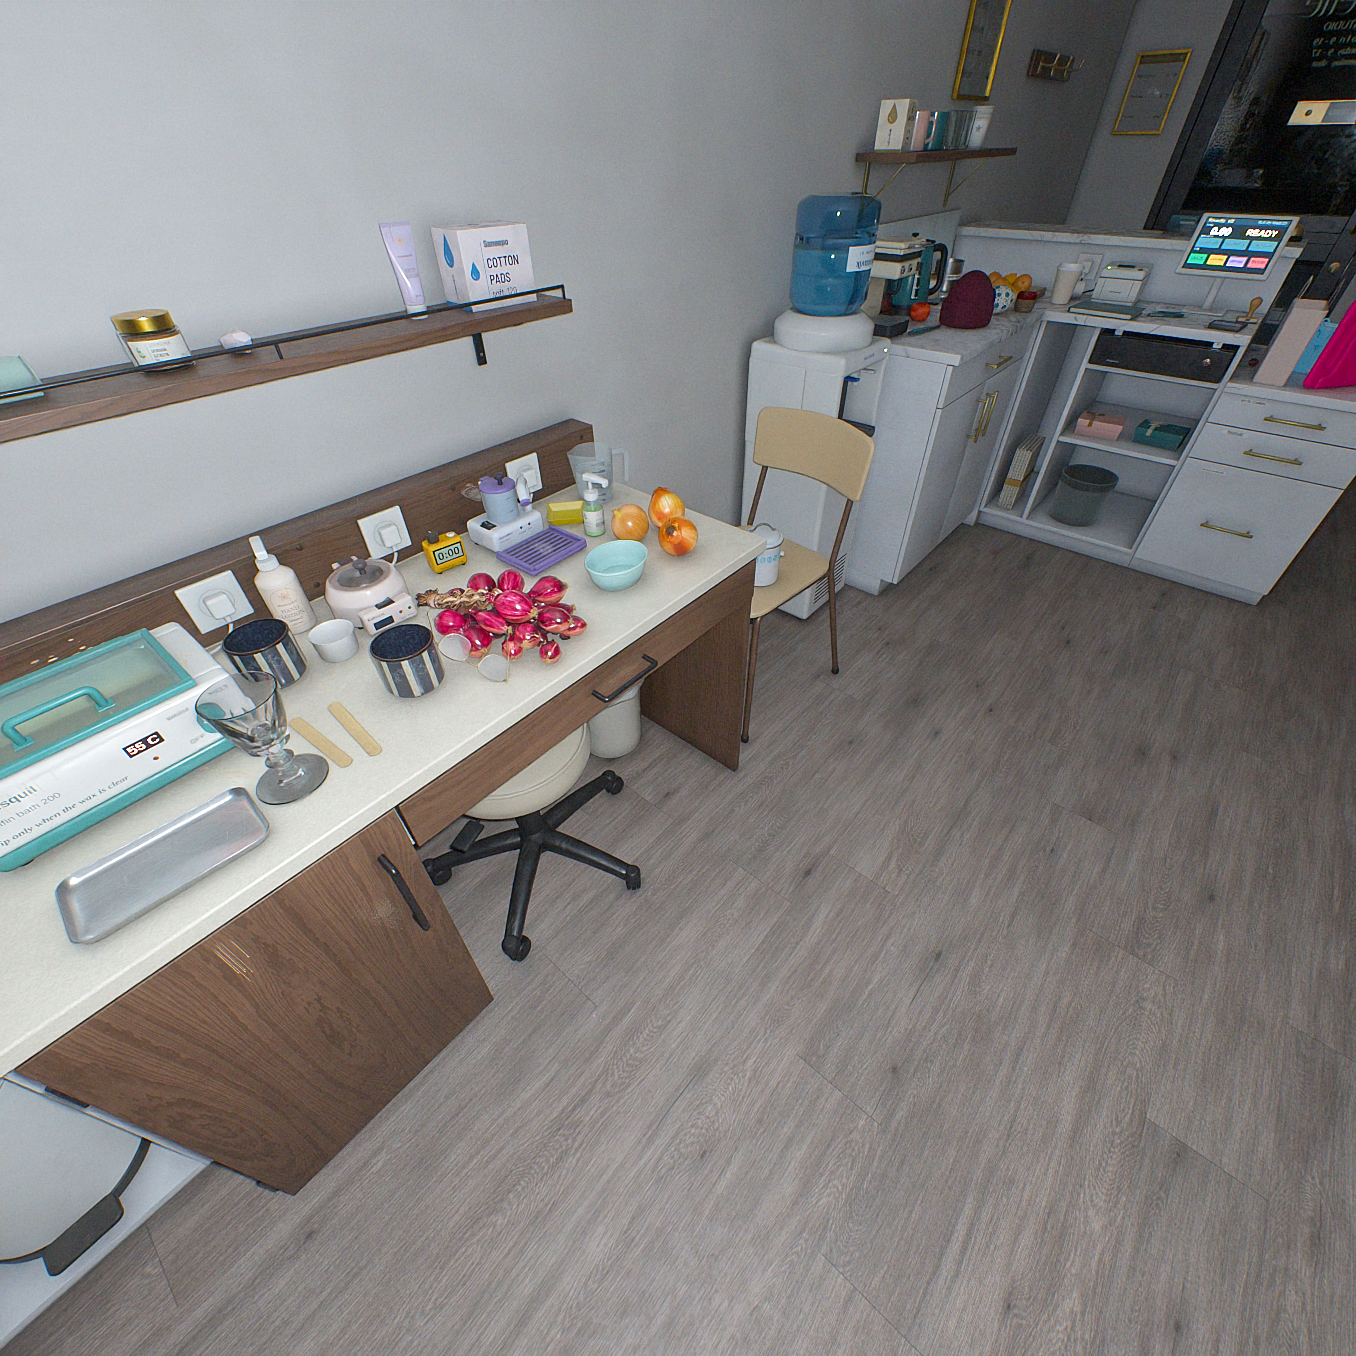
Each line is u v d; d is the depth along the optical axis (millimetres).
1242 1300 978
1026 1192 1081
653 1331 959
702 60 1377
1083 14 2742
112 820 777
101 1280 1009
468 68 1042
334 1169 1115
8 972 636
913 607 2418
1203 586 2482
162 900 684
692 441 1917
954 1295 986
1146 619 2343
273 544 1053
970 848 1601
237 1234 1049
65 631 888
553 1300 986
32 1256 945
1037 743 1874
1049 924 1445
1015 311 2291
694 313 1690
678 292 1614
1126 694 2032
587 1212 1066
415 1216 1065
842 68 1727
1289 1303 975
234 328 952
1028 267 2591
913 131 1889
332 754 855
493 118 1104
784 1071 1224
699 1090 1201
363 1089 1041
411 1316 974
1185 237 2306
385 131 992
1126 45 3240
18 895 701
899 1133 1146
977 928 1440
